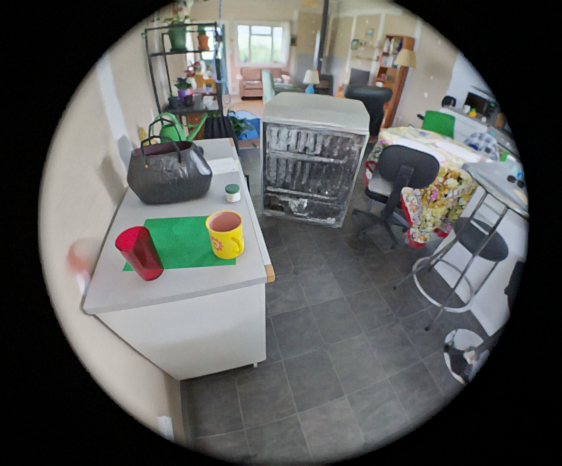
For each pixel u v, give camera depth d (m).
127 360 0.581
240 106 5.306
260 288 0.588
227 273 0.530
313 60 6.432
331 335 1.234
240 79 5.528
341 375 1.068
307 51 6.235
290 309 1.348
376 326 1.282
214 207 0.728
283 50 5.958
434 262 1.544
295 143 1.526
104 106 0.654
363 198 2.365
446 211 1.484
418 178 1.312
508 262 1.076
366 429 0.867
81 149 0.516
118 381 0.493
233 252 0.550
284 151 1.584
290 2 5.199
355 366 1.103
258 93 5.893
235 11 5.039
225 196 0.781
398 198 1.412
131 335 0.568
